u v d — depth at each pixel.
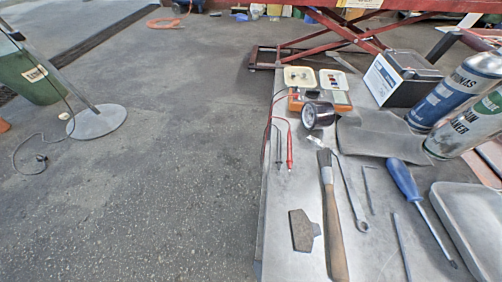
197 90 1.582
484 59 0.291
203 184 1.005
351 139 0.397
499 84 1.693
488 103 0.277
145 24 2.632
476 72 0.299
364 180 0.336
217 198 0.954
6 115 1.351
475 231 0.278
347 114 0.414
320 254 0.259
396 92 0.432
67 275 0.738
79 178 1.021
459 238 0.252
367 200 0.311
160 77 1.713
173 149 1.161
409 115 0.420
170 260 0.775
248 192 0.977
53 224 0.863
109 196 0.955
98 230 0.848
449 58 2.028
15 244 0.808
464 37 0.427
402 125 0.425
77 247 0.803
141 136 1.230
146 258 0.779
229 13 3.009
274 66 1.797
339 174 0.344
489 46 0.376
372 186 0.328
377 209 0.302
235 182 1.015
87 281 0.726
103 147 1.166
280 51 2.021
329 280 0.240
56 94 1.433
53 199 0.942
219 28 2.558
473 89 0.314
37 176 1.027
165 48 2.121
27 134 1.231
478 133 0.297
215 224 0.870
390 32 2.524
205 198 0.953
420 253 0.261
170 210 0.911
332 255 0.247
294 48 2.049
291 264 0.251
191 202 0.939
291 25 2.666
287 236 0.274
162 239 0.826
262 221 0.665
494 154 0.592
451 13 2.603
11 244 0.807
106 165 1.078
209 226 0.864
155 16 2.870
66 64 1.854
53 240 0.819
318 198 0.313
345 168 0.346
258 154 1.142
